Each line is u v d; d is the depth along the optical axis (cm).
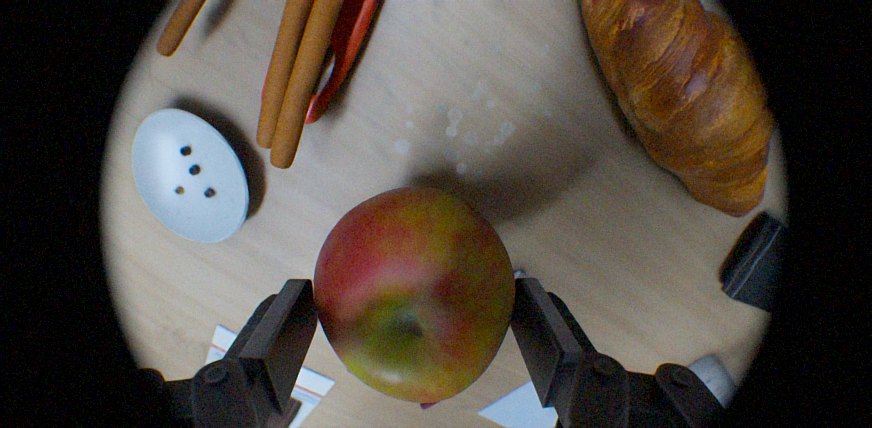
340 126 14.5
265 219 16.7
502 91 13.8
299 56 10.3
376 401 24.1
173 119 13.4
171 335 21.5
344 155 15.1
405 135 14.7
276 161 11.6
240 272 18.4
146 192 14.9
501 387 23.1
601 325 20.2
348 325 8.1
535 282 10.2
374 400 24.0
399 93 13.8
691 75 9.2
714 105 9.1
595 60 13.1
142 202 16.3
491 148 14.9
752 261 15.2
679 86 9.5
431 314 8.0
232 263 18.1
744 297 16.2
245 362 6.6
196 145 14.4
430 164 15.3
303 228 17.0
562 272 18.2
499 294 8.5
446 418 25.1
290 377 8.0
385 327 8.4
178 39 10.5
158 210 15.4
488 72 13.4
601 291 18.8
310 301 10.0
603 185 15.7
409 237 8.0
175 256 18.0
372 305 8.0
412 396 8.3
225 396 5.4
